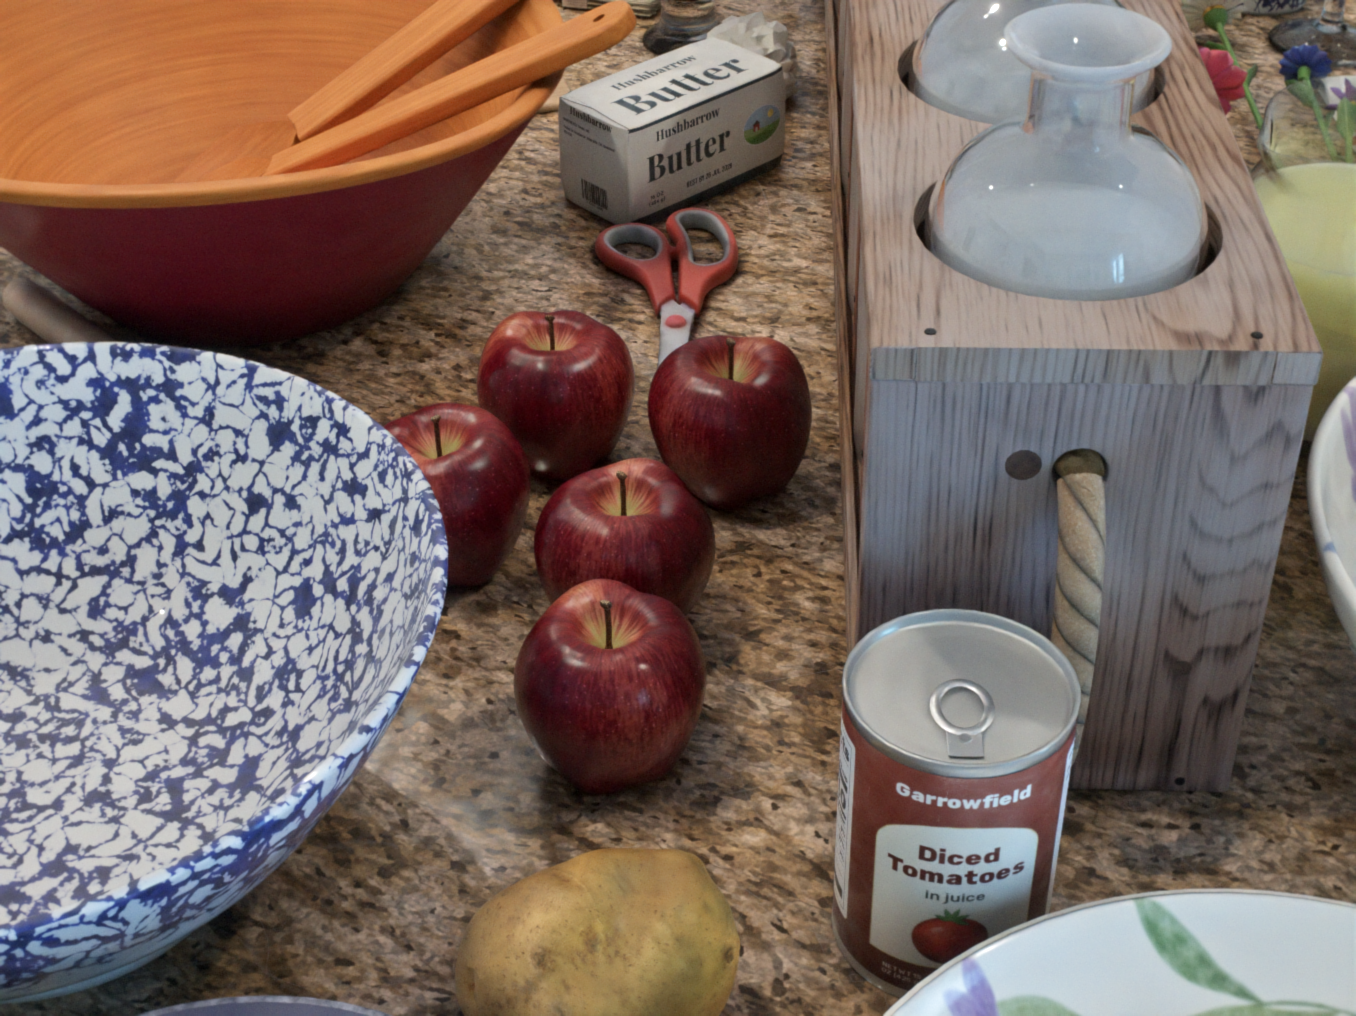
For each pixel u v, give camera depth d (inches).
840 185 42.72
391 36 41.67
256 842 22.33
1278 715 30.07
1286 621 31.86
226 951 26.68
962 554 26.33
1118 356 24.32
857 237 35.88
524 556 33.63
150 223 33.92
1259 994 23.94
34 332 39.50
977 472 25.51
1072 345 24.34
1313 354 24.16
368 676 26.98
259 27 44.12
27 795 27.98
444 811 28.75
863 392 33.96
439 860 27.97
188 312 37.29
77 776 28.28
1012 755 23.41
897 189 27.78
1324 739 29.62
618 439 35.35
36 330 39.22
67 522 30.65
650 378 38.10
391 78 41.06
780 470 33.90
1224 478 25.37
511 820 28.58
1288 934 24.11
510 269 41.65
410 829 28.47
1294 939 24.08
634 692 27.26
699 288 40.03
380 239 36.69
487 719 30.34
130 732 29.01
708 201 43.96
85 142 42.37
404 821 28.60
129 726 29.12
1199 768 28.47
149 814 27.63
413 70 41.14
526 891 23.86
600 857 24.30
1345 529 28.24
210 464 30.30
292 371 38.55
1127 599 26.65
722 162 43.74
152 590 30.40
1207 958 24.11
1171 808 28.52
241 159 41.47
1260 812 28.42
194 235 34.39
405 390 37.92
